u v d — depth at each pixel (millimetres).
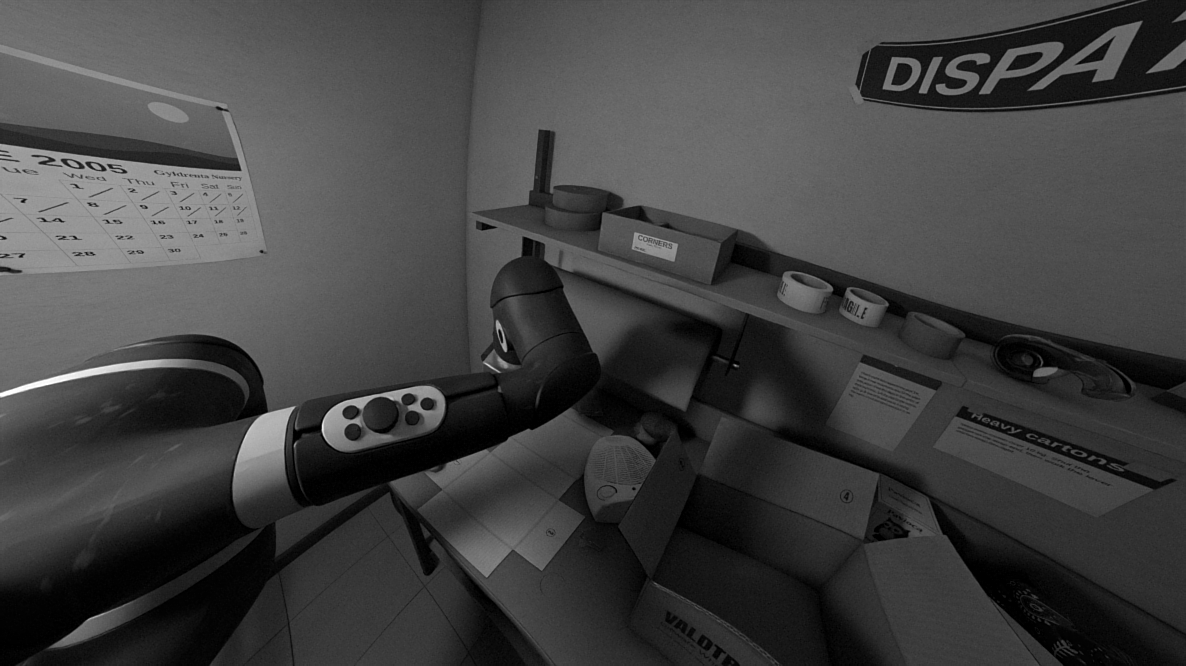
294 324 971
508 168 1293
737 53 777
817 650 554
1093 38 499
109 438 211
